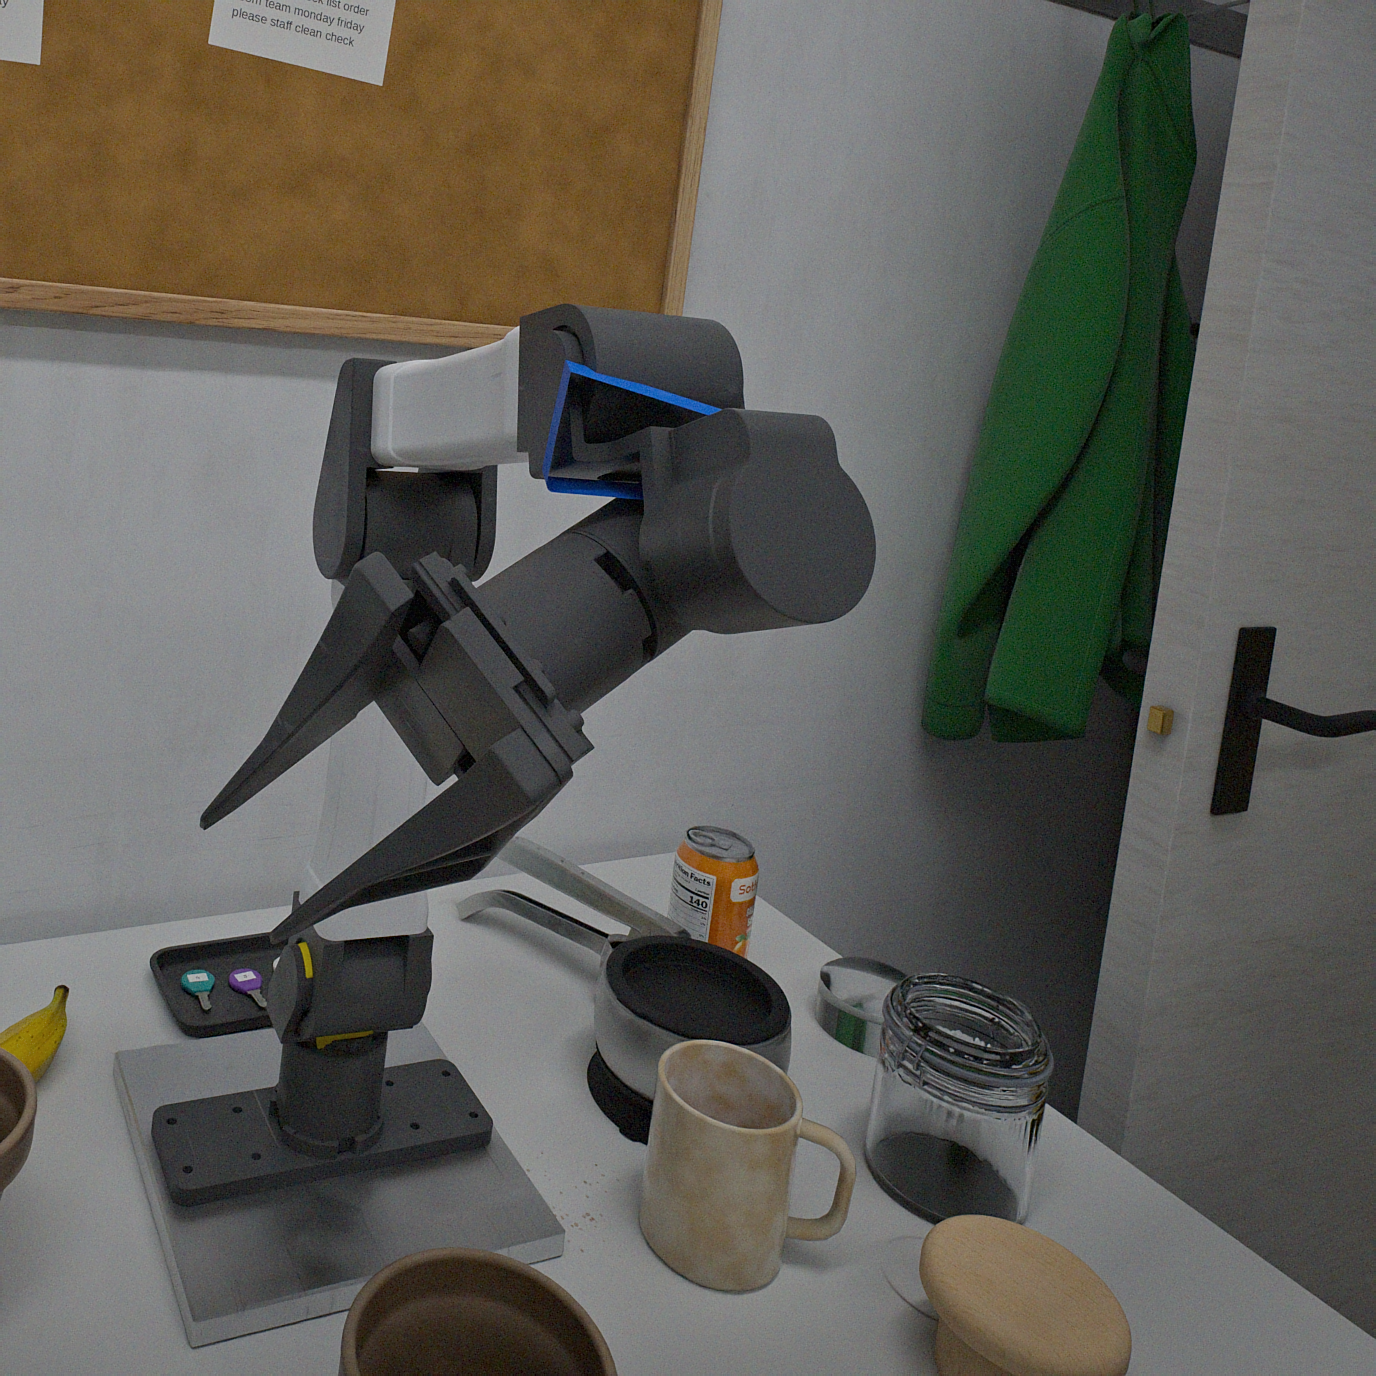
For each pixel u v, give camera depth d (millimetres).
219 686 1013
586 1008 938
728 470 400
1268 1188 1057
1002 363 1315
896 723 1376
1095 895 1574
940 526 1374
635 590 442
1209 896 979
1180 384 1265
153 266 937
